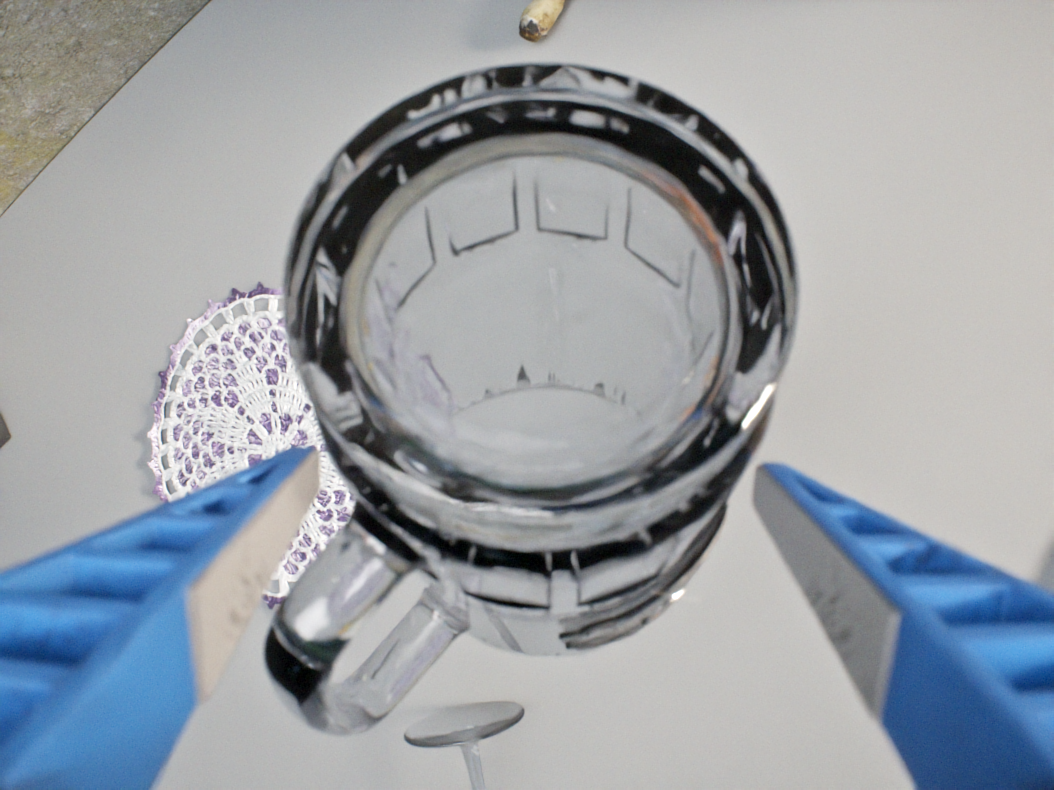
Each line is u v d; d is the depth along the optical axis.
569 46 0.440
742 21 0.416
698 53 0.423
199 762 0.527
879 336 0.407
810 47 0.408
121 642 0.077
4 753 0.058
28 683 0.068
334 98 0.477
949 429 0.400
